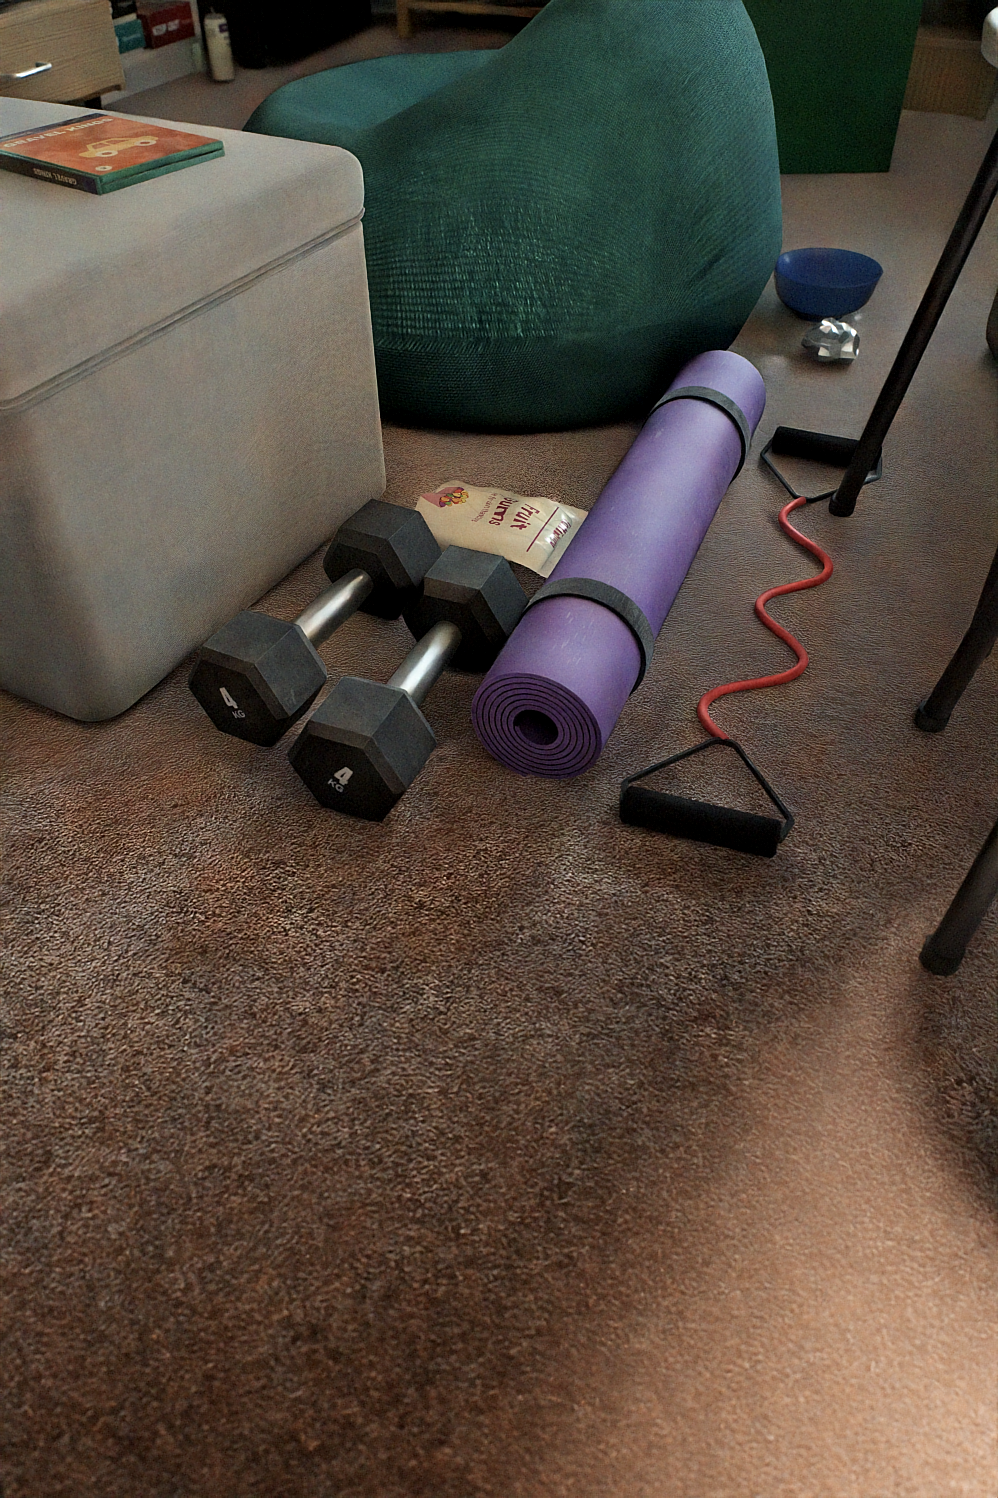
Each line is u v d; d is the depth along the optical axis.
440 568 0.971
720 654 1.021
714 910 0.804
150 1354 0.591
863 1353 0.587
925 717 0.935
